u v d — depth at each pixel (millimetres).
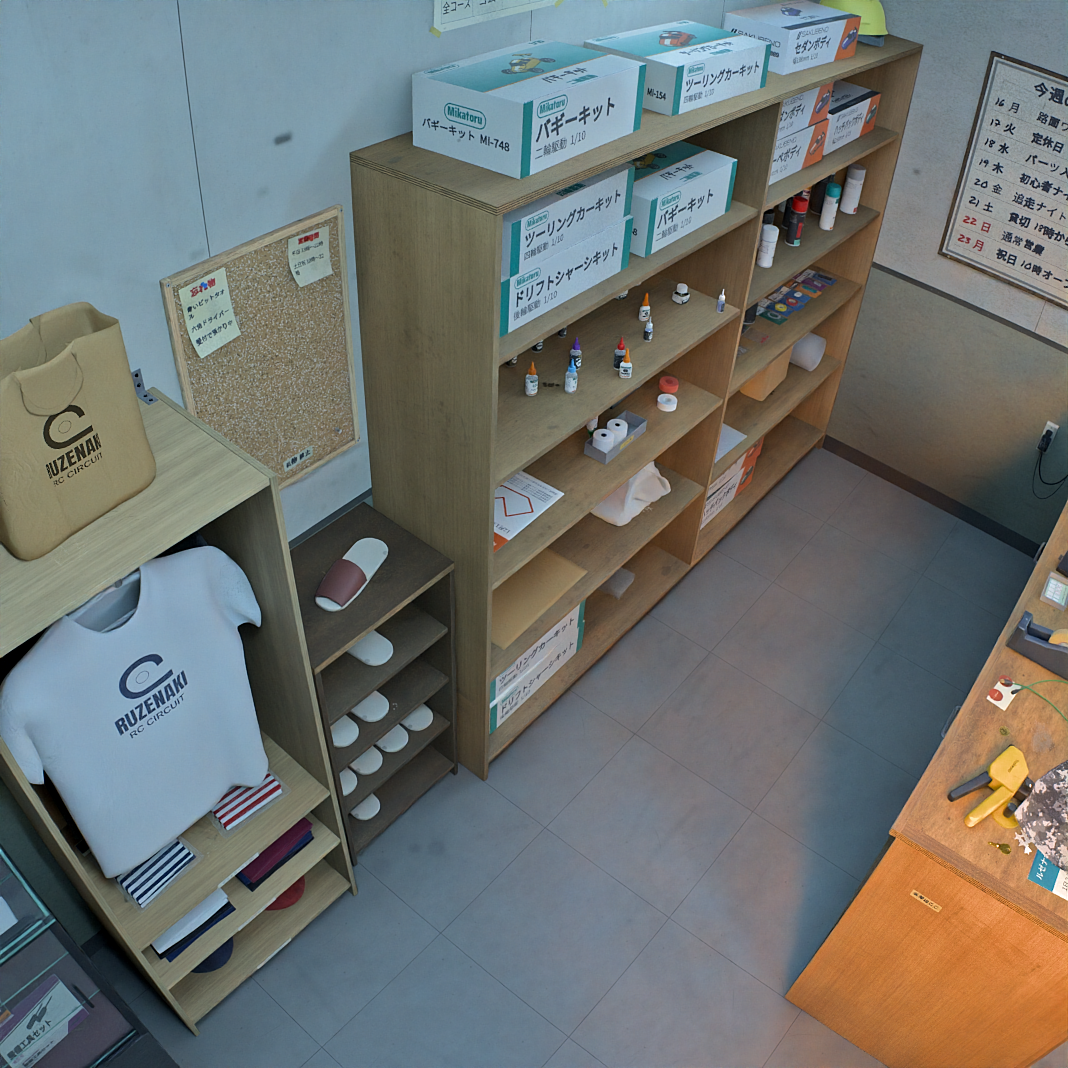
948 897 1734
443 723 2670
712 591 3473
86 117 1345
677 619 3365
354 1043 2221
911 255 3410
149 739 1743
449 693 2589
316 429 2121
